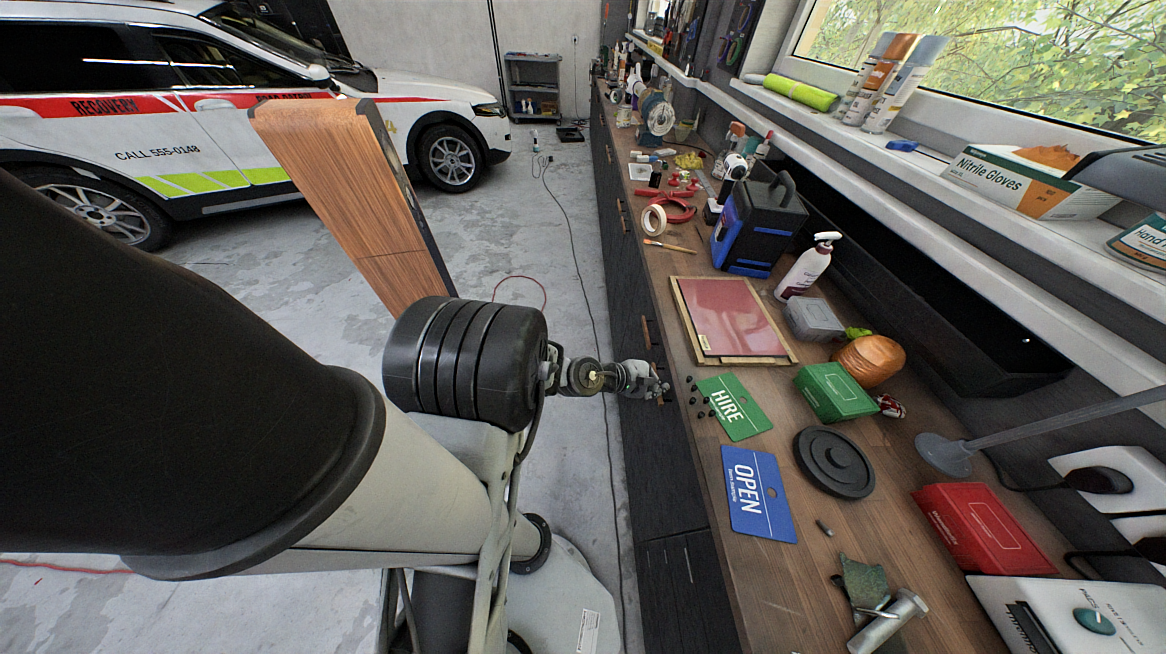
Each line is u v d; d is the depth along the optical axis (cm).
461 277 231.9
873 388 67.3
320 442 6.4
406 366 17.4
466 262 245.2
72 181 193.3
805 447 55.8
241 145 220.2
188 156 211.2
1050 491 50.9
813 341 76.1
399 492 8.8
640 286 111.4
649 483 96.5
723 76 164.1
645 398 54.7
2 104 165.6
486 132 303.5
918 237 66.2
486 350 17.4
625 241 144.6
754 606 41.8
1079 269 46.5
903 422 61.9
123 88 186.1
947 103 75.6
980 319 59.7
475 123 292.1
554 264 248.5
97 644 97.7
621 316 155.1
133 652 96.9
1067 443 49.2
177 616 102.7
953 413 64.0
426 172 297.6
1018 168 55.1
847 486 51.4
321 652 98.6
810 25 133.9
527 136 474.7
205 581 109.0
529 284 229.8
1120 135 53.4
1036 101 194.7
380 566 10.8
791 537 47.2
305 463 6.1
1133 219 51.3
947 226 65.2
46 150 180.1
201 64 262.4
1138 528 40.8
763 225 80.6
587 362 46.0
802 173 106.5
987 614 42.3
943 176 66.1
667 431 78.5
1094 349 43.8
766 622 40.7
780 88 122.3
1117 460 42.4
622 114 193.2
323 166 90.4
